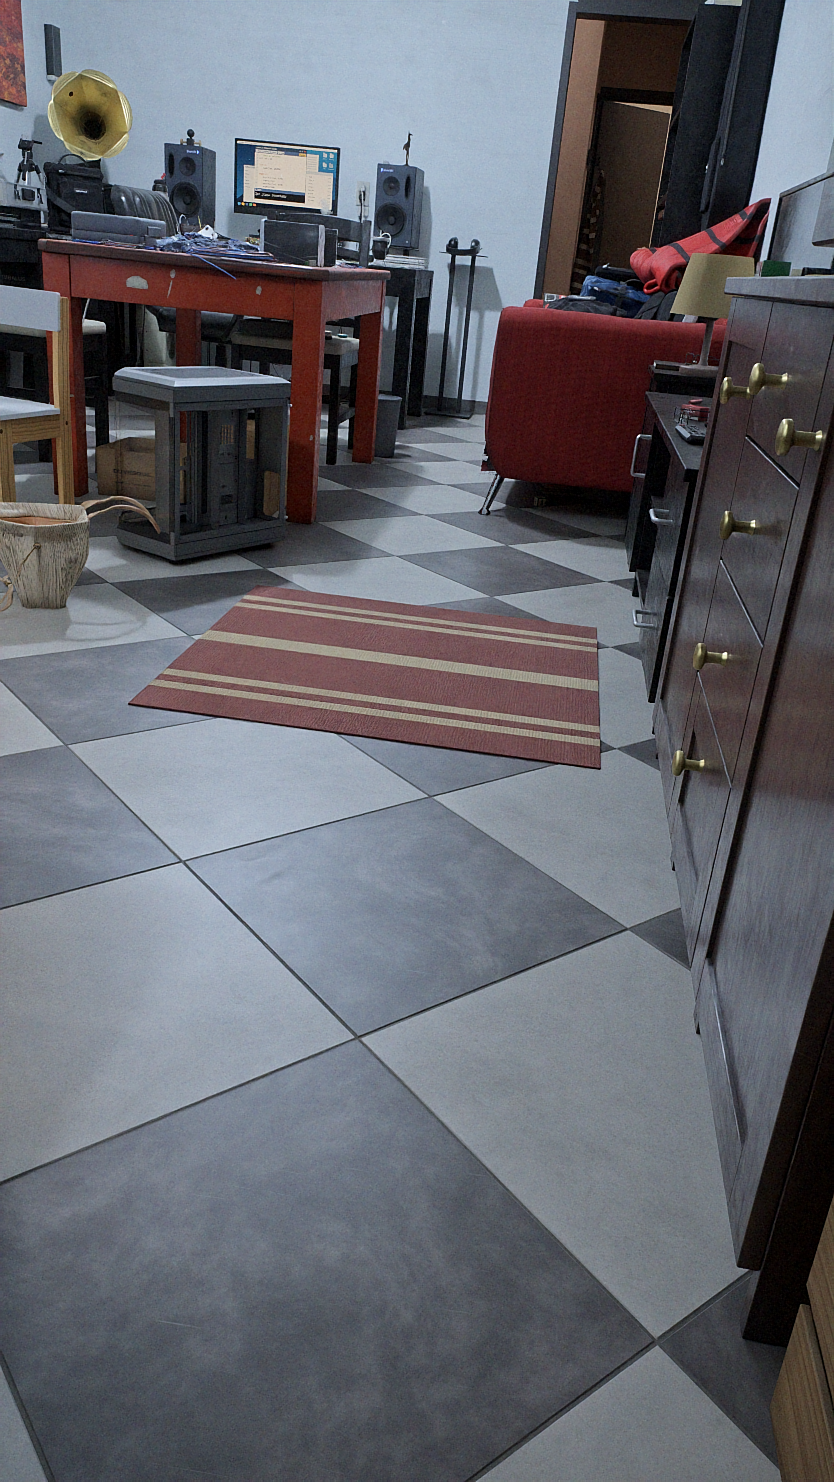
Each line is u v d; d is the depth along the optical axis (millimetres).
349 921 1405
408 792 1763
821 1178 826
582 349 3558
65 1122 1048
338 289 3438
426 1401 826
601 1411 831
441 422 5996
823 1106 802
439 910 1448
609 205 8843
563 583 3065
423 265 5702
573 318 3544
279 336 4319
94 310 5426
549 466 3736
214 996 1241
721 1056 1027
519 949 1381
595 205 7853
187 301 3234
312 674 2209
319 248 3321
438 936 1392
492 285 6216
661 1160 1071
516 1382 846
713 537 1565
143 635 2346
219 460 2866
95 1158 1010
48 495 3488
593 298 4351
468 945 1379
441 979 1309
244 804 1675
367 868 1532
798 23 4058
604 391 3606
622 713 2175
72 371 3347
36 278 4966
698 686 1471
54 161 6151
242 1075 1127
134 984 1248
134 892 1423
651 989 1329
